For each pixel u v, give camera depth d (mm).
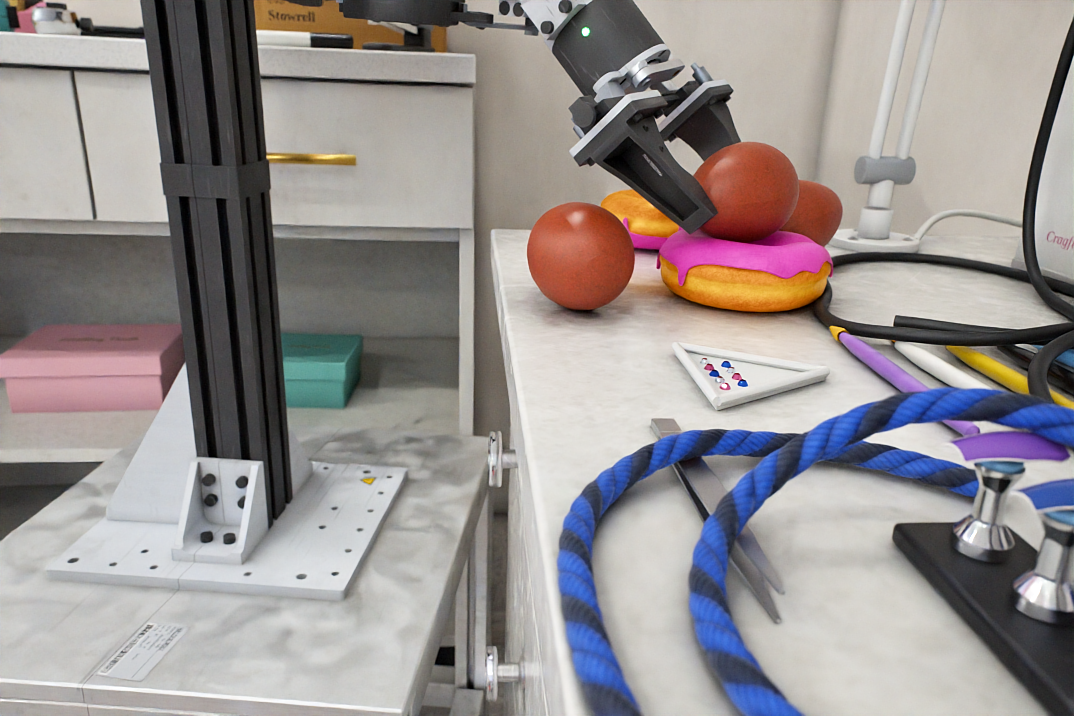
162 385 1206
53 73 906
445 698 1071
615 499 257
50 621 646
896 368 368
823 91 1521
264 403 738
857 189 1405
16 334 1508
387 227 1022
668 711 178
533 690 500
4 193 943
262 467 734
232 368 706
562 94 1483
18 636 629
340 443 956
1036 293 541
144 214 962
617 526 249
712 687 185
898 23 613
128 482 752
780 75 1505
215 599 676
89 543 730
